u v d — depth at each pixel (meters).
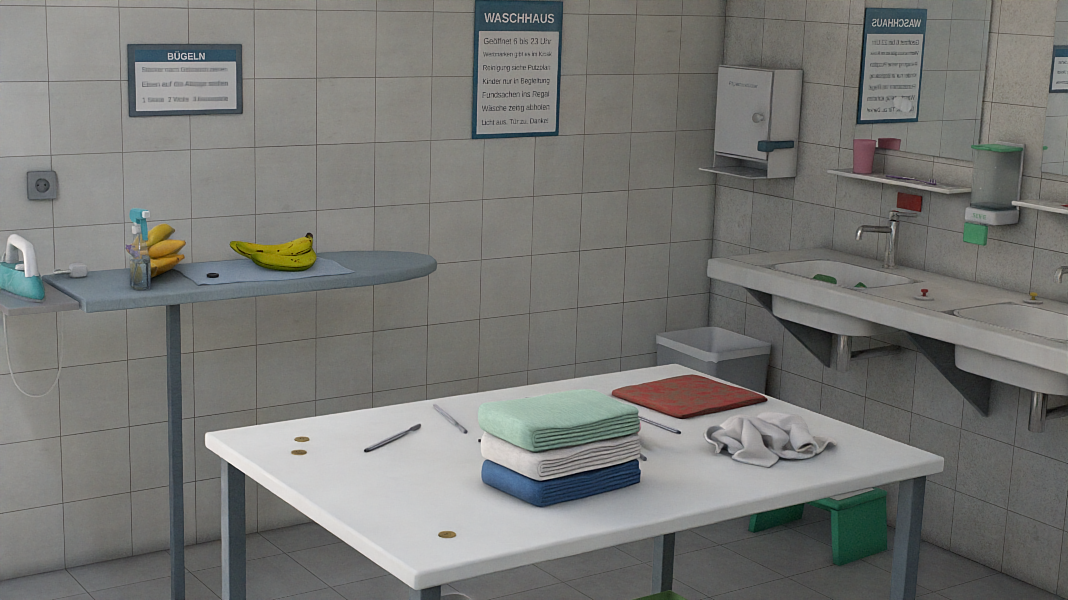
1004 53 4.459
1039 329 4.267
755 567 4.621
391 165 4.791
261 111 4.511
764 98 5.108
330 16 4.577
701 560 4.663
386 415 3.047
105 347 4.380
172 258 4.033
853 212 5.012
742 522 5.001
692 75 5.403
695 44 5.384
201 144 4.426
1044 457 4.474
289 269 4.218
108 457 4.449
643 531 2.497
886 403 4.970
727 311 5.574
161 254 4.082
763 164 5.333
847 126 4.999
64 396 4.340
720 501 2.609
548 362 5.288
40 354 4.278
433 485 2.643
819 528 4.969
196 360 4.547
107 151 4.274
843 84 4.997
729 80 5.242
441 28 4.798
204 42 4.372
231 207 4.516
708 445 2.920
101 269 4.330
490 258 5.069
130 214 3.936
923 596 4.444
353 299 4.807
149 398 4.486
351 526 2.436
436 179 4.893
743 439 2.833
